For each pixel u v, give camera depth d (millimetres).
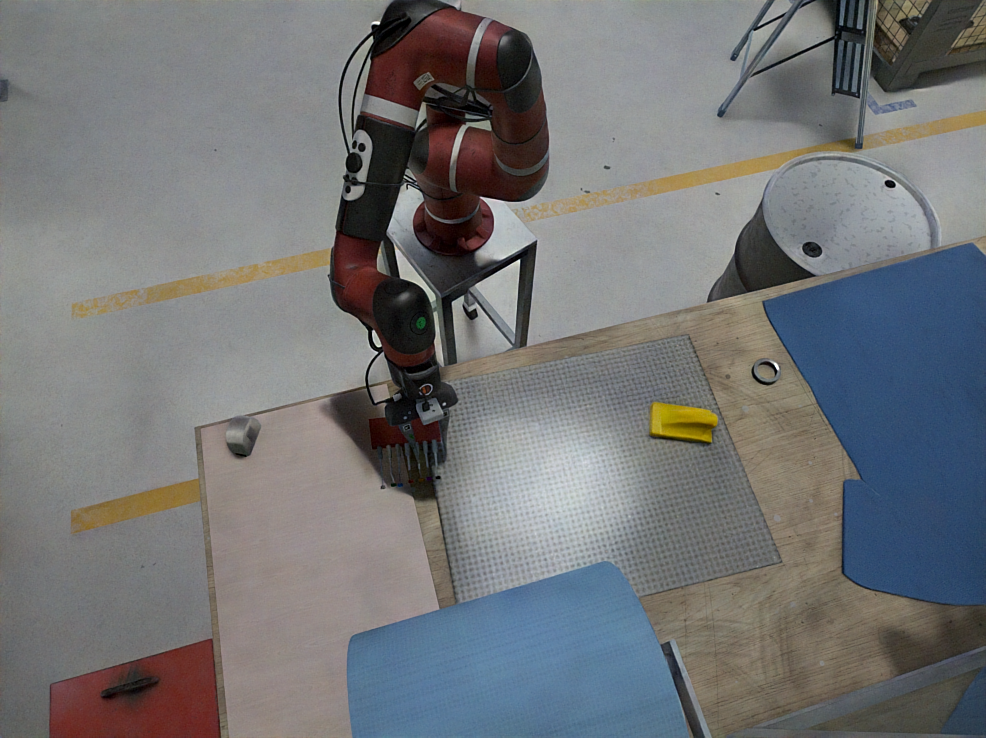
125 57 3121
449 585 1208
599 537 1252
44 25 3216
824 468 1322
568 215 2733
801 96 3078
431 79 1014
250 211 2715
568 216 2731
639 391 1392
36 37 3176
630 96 3058
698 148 2917
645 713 540
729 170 2860
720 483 1304
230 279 2561
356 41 3198
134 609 2012
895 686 818
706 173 2850
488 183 1363
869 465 1323
